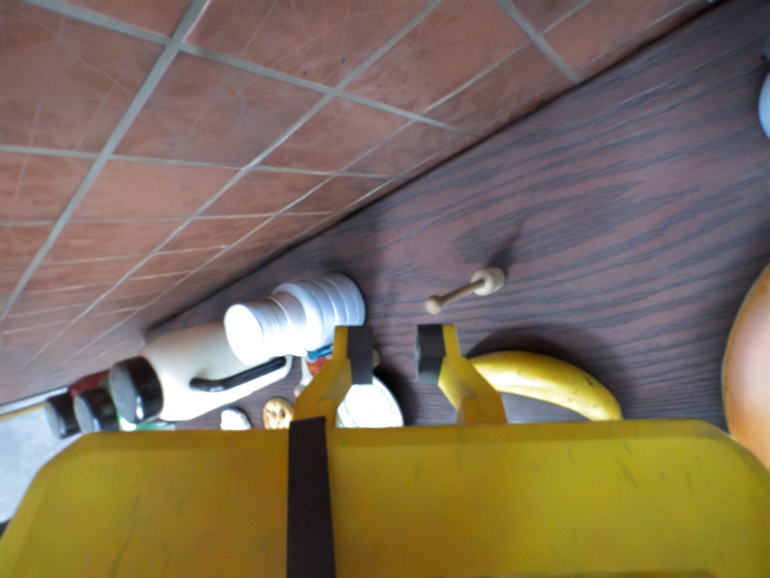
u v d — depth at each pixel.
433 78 0.208
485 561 0.094
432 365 0.149
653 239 0.274
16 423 1.526
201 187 0.240
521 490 0.105
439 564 0.094
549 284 0.320
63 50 0.120
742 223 0.246
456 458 0.111
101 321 0.529
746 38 0.230
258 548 0.095
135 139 0.172
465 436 0.115
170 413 0.416
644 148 0.267
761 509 0.101
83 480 0.105
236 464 0.109
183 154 0.197
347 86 0.189
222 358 0.441
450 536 0.098
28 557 0.093
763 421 0.221
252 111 0.182
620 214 0.282
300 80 0.172
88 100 0.142
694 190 0.256
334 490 0.105
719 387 0.269
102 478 0.105
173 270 0.402
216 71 0.149
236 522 0.099
